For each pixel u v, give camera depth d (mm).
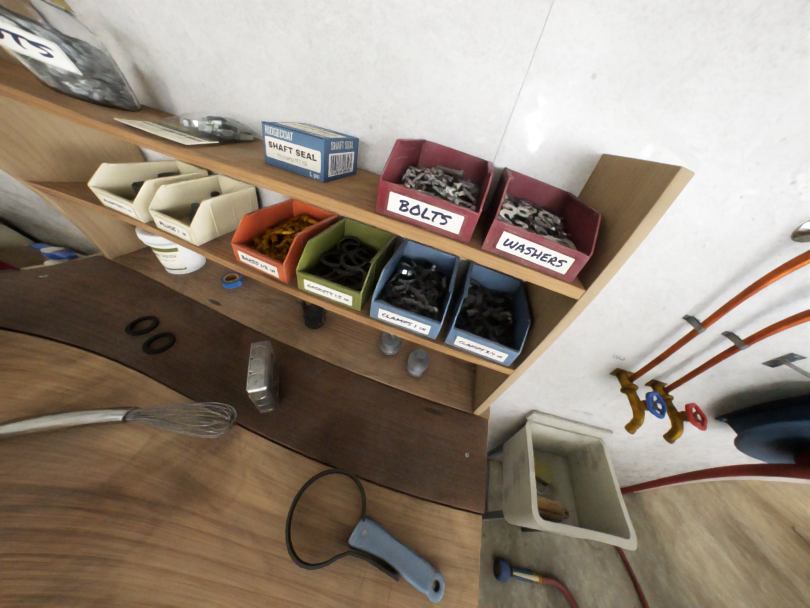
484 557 776
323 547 256
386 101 343
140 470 259
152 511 239
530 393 700
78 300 398
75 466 253
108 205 377
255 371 334
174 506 245
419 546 283
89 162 422
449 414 469
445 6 262
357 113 361
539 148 338
